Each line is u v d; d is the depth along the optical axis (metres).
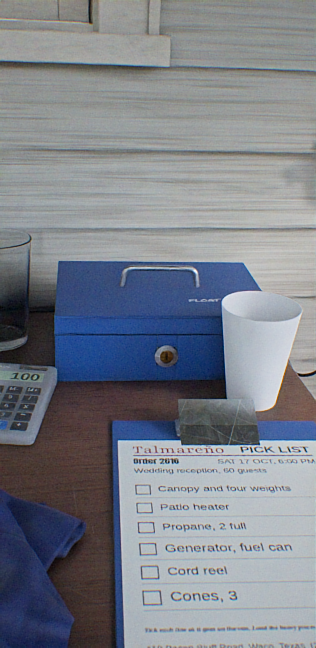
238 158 1.028
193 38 0.945
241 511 0.628
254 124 1.005
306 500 0.646
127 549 0.577
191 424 0.736
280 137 1.017
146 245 1.060
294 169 1.047
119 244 1.053
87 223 1.025
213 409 0.750
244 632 0.504
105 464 0.691
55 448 0.712
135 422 0.759
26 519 0.592
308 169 1.050
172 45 0.943
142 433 0.739
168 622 0.509
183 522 0.611
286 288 1.119
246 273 0.971
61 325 0.812
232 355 0.775
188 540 0.590
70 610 0.520
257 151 1.019
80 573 0.555
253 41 0.958
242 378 0.778
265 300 0.816
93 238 1.044
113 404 0.798
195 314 0.828
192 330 0.831
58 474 0.672
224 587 0.543
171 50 0.945
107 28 0.919
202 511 0.625
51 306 1.056
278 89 0.994
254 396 0.785
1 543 0.543
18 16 0.942
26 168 0.986
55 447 0.714
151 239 1.058
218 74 0.975
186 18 0.935
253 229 1.078
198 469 0.684
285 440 0.739
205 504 0.635
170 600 0.528
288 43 0.966
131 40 0.900
